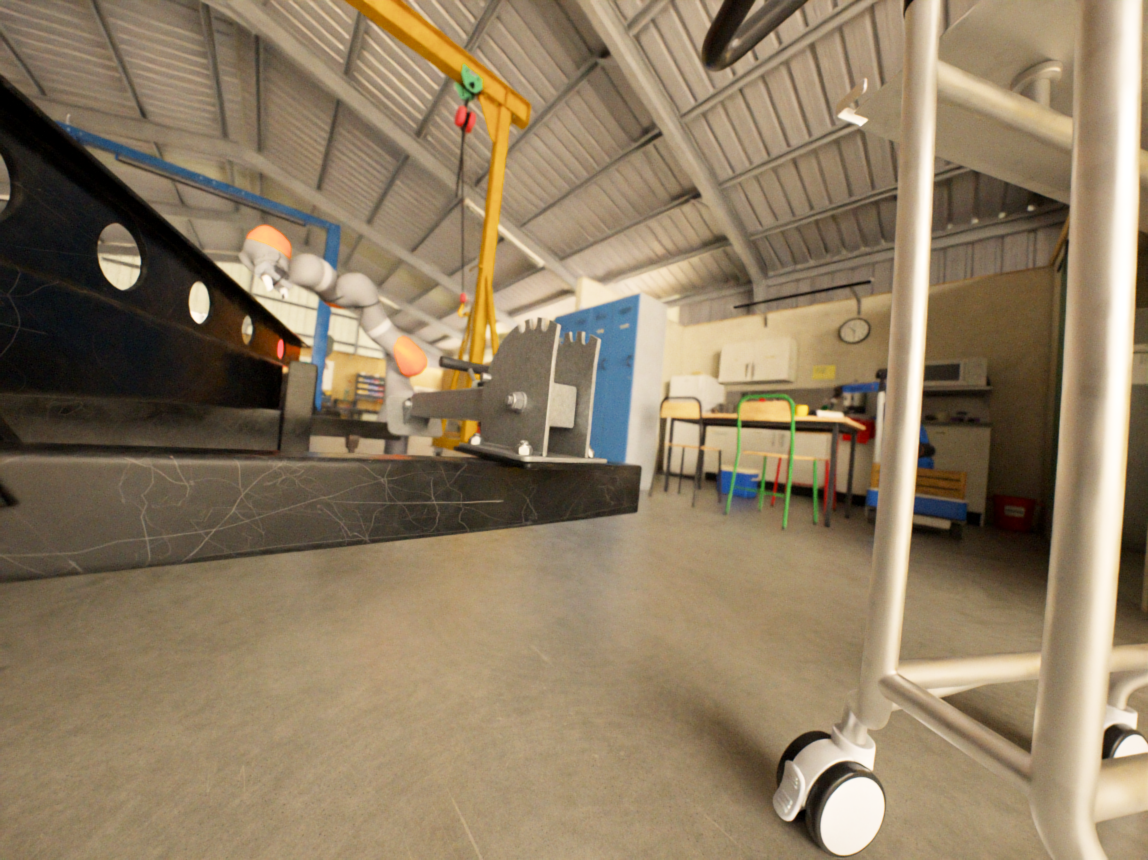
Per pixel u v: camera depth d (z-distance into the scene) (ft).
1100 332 0.681
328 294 4.891
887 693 0.997
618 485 1.671
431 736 1.661
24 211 0.857
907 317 1.045
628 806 1.421
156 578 2.783
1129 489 7.983
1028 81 1.176
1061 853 0.665
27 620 2.104
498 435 1.455
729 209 14.118
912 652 2.791
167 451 0.749
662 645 2.627
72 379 0.963
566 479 1.457
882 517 1.059
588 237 18.529
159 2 11.623
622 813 1.391
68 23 11.814
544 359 1.257
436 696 1.916
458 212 19.579
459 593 3.141
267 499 0.832
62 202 0.946
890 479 1.048
